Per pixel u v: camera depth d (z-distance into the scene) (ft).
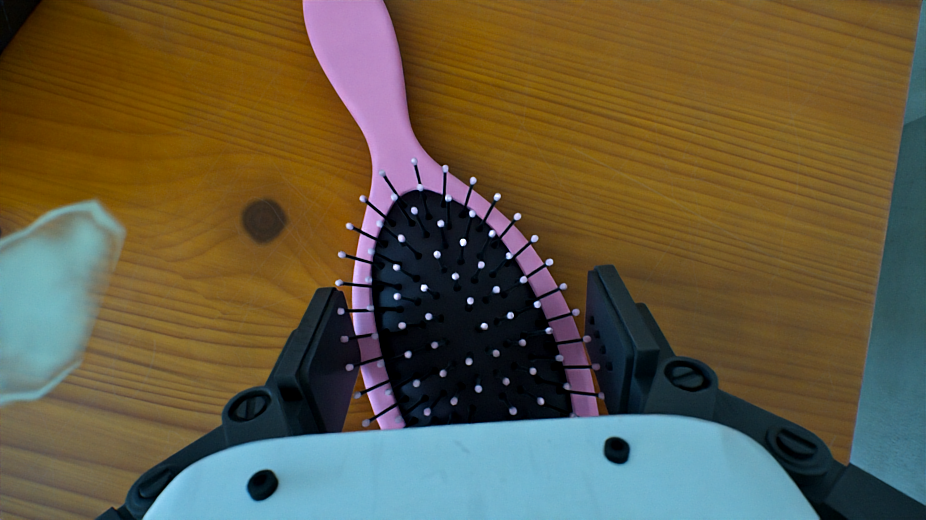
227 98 0.591
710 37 0.586
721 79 0.579
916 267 1.386
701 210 0.559
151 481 0.302
